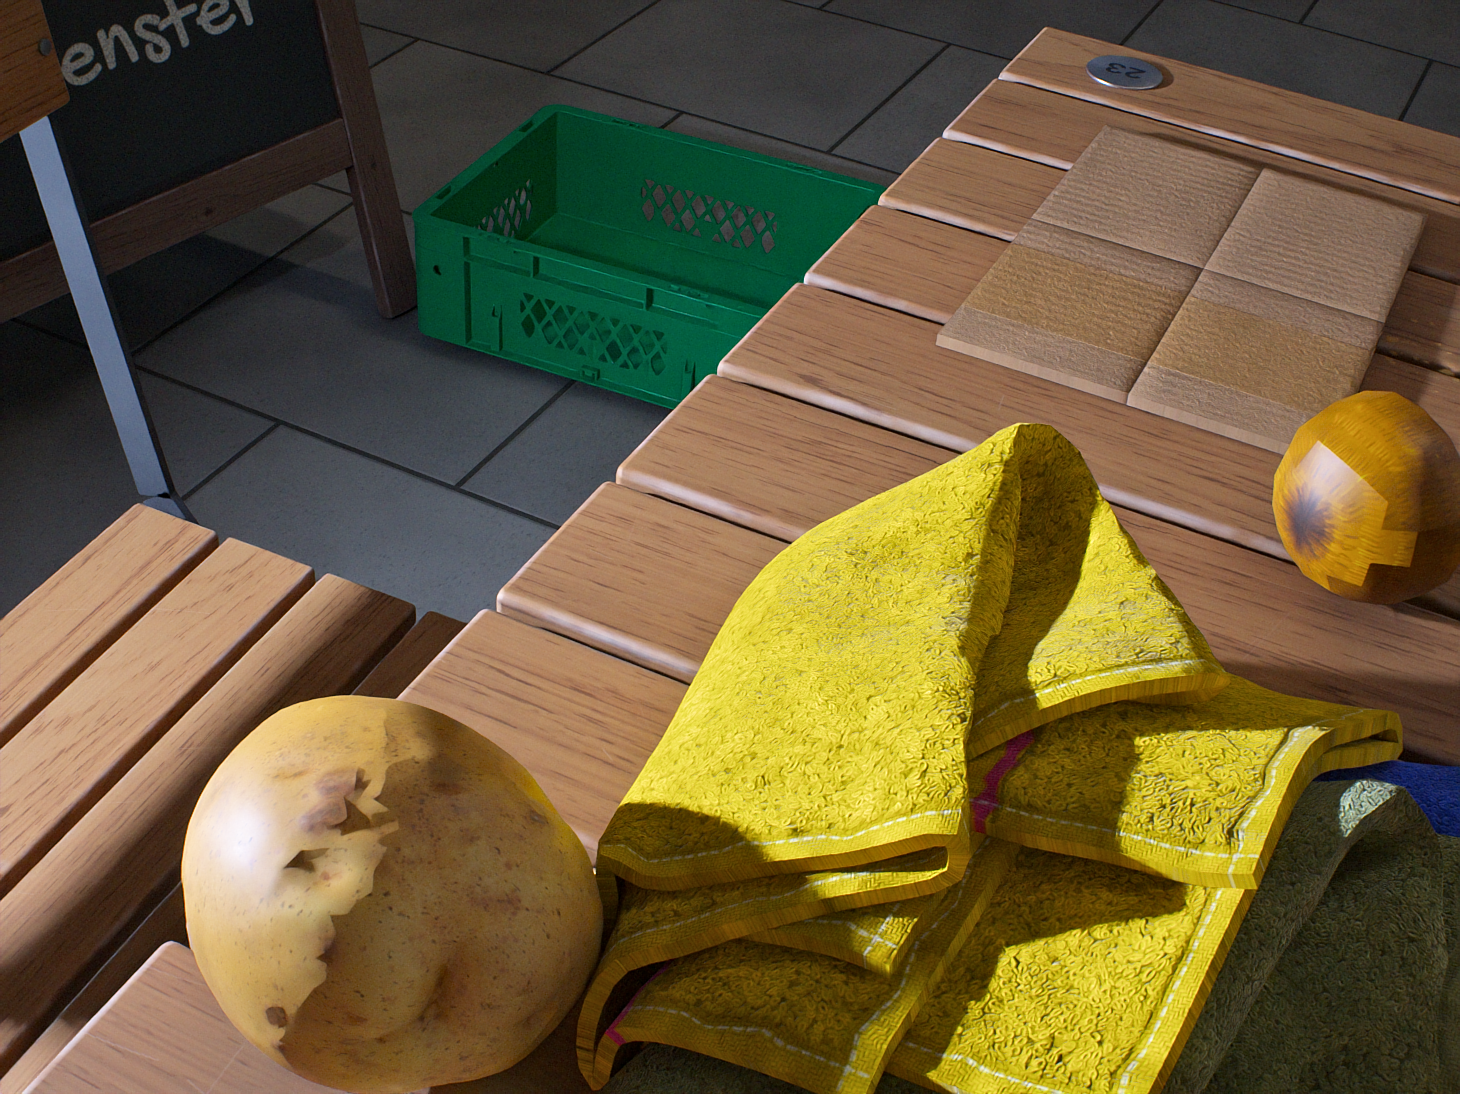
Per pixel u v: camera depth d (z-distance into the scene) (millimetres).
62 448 1761
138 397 944
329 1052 335
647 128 2028
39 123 867
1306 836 335
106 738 828
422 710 363
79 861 771
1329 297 632
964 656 372
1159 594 398
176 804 800
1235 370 592
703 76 2468
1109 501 547
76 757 817
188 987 389
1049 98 751
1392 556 480
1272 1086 321
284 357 1900
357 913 326
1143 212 670
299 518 1699
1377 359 612
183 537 940
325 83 1836
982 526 426
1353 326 618
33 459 1745
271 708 849
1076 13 2717
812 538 449
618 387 1867
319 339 1929
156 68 1689
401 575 1646
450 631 897
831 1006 332
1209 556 524
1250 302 626
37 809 792
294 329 1941
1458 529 481
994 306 613
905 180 688
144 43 1674
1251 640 497
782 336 600
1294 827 340
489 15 2588
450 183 1908
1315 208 682
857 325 607
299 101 1817
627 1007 352
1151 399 576
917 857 343
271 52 1779
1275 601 510
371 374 1885
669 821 372
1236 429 567
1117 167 697
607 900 368
